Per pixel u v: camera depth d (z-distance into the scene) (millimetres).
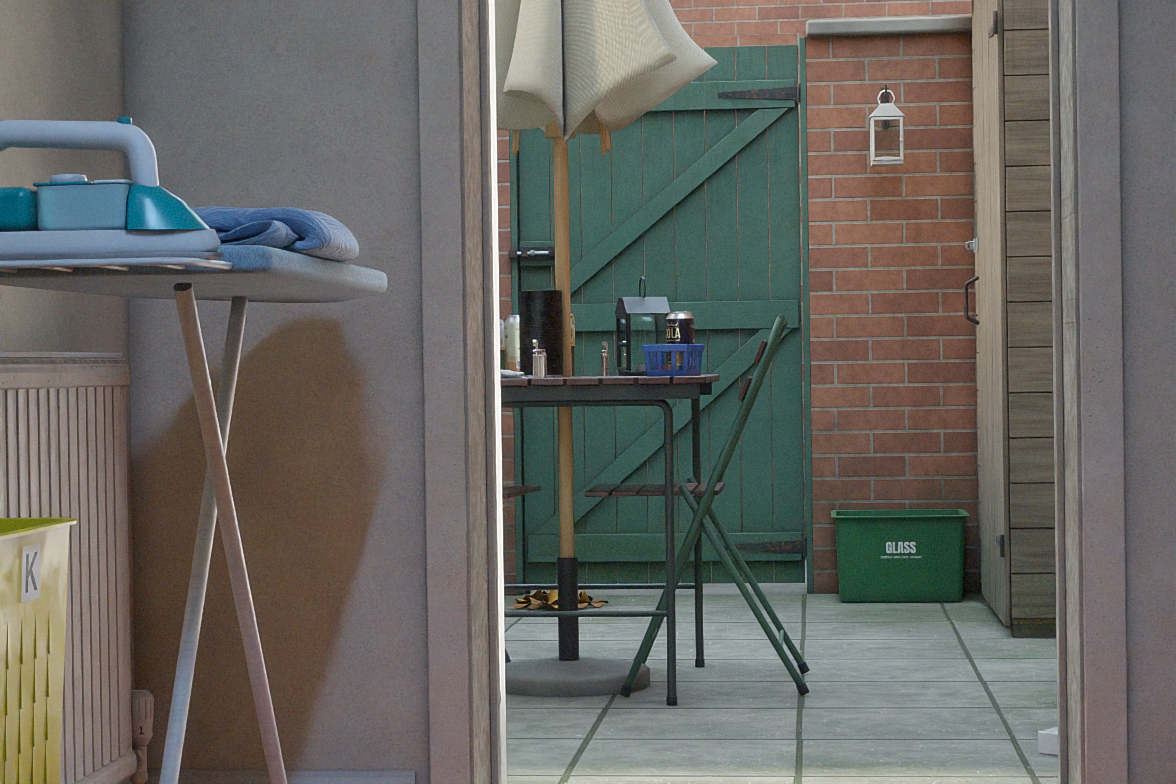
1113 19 3363
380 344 3495
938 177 7292
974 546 7298
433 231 3468
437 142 3466
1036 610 6077
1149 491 3383
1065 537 3563
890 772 4124
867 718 4754
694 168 7375
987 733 4538
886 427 7320
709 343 7397
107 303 3427
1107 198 3367
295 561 3514
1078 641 3405
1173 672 3384
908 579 7016
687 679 5385
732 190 7382
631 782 4061
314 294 3044
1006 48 6063
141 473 3536
